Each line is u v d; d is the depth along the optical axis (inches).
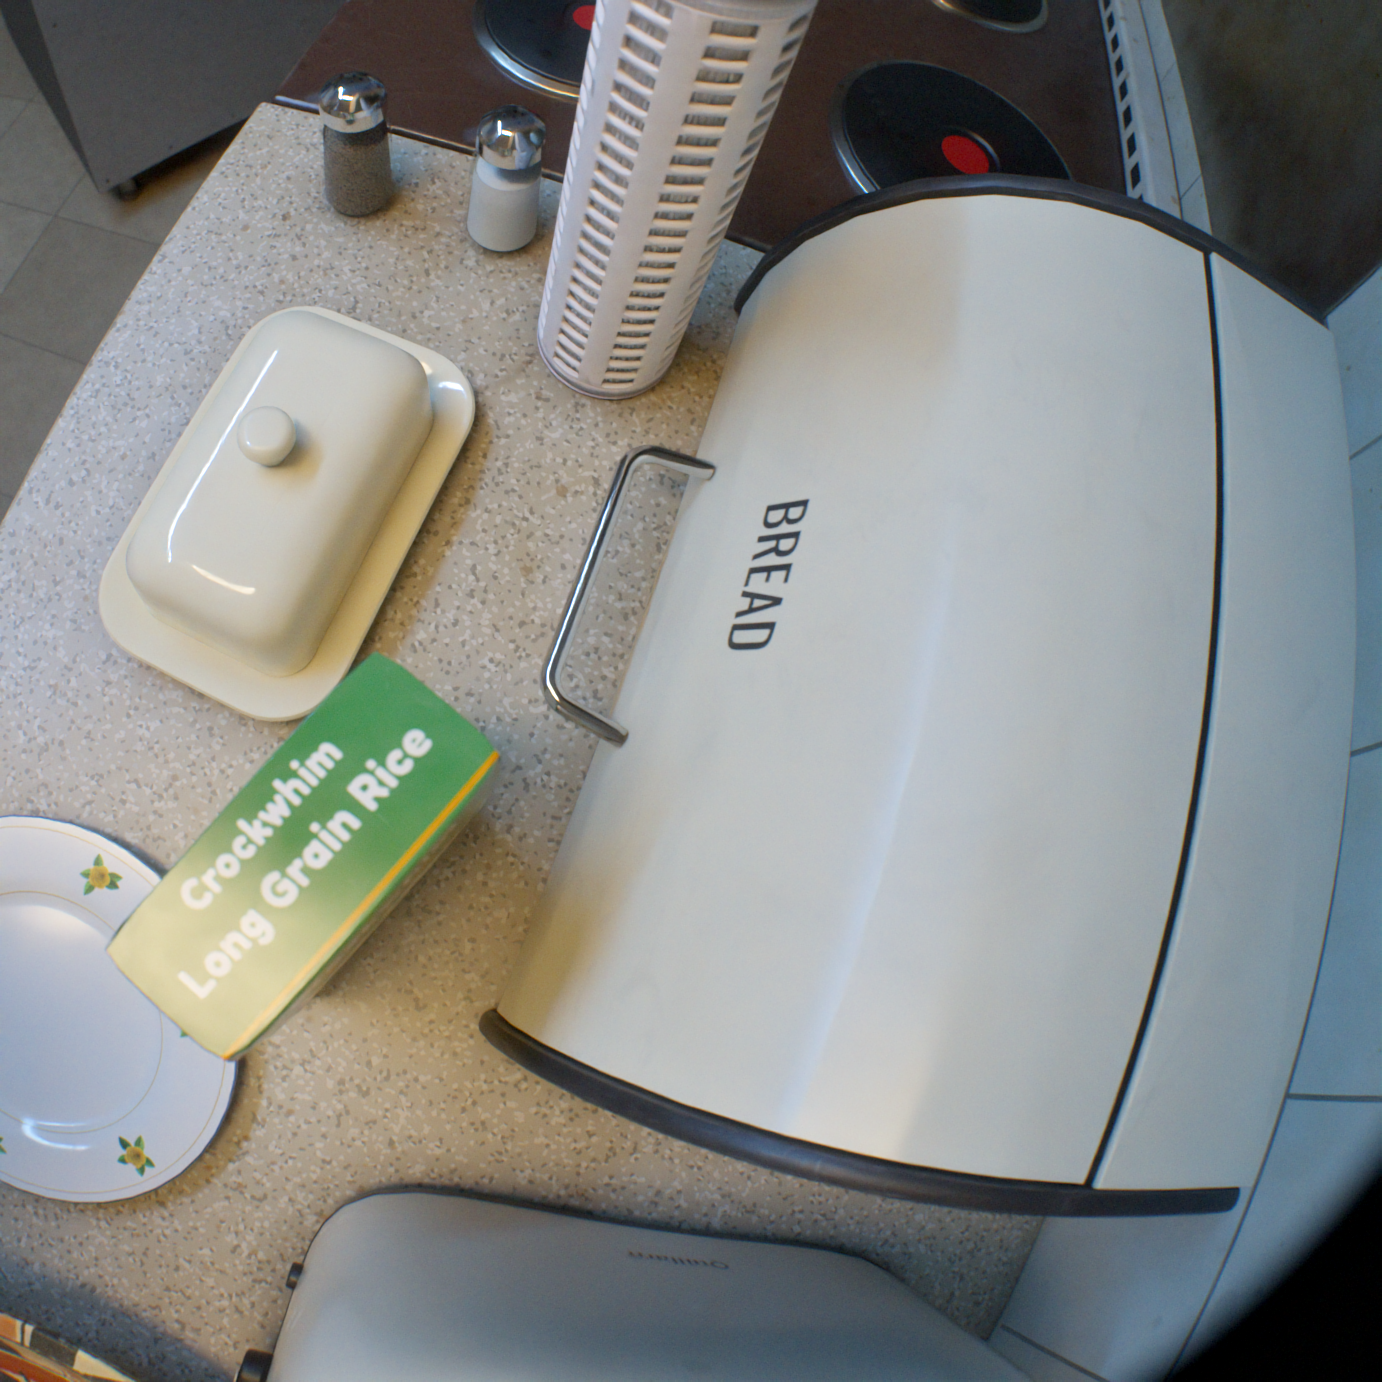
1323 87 15.41
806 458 14.12
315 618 15.62
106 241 61.70
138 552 14.72
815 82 23.51
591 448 18.57
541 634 17.16
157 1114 12.89
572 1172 13.61
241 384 15.85
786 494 14.07
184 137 59.43
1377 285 13.37
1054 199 13.84
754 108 11.84
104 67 50.00
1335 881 10.71
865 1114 8.75
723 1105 9.53
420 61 22.49
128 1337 11.34
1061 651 10.62
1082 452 11.72
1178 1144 7.74
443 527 17.74
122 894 14.26
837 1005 9.56
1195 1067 8.14
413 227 20.18
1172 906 12.57
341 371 16.04
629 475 15.97
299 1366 7.19
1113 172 23.85
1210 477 11.35
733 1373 7.35
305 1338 7.84
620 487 15.84
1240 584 10.61
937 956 9.41
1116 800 9.65
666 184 13.17
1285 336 12.48
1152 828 9.48
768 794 11.55
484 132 17.23
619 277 15.30
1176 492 11.26
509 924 15.24
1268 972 8.60
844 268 15.69
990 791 10.12
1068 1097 8.23
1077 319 12.66
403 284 19.62
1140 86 23.84
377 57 22.46
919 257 14.54
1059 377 12.32
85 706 15.92
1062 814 9.74
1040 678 10.54
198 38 52.94
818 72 23.69
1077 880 9.33
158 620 16.37
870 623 11.94
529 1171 13.57
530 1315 8.45
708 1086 9.76
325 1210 12.97
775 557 13.56
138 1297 11.76
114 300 59.97
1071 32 26.52
